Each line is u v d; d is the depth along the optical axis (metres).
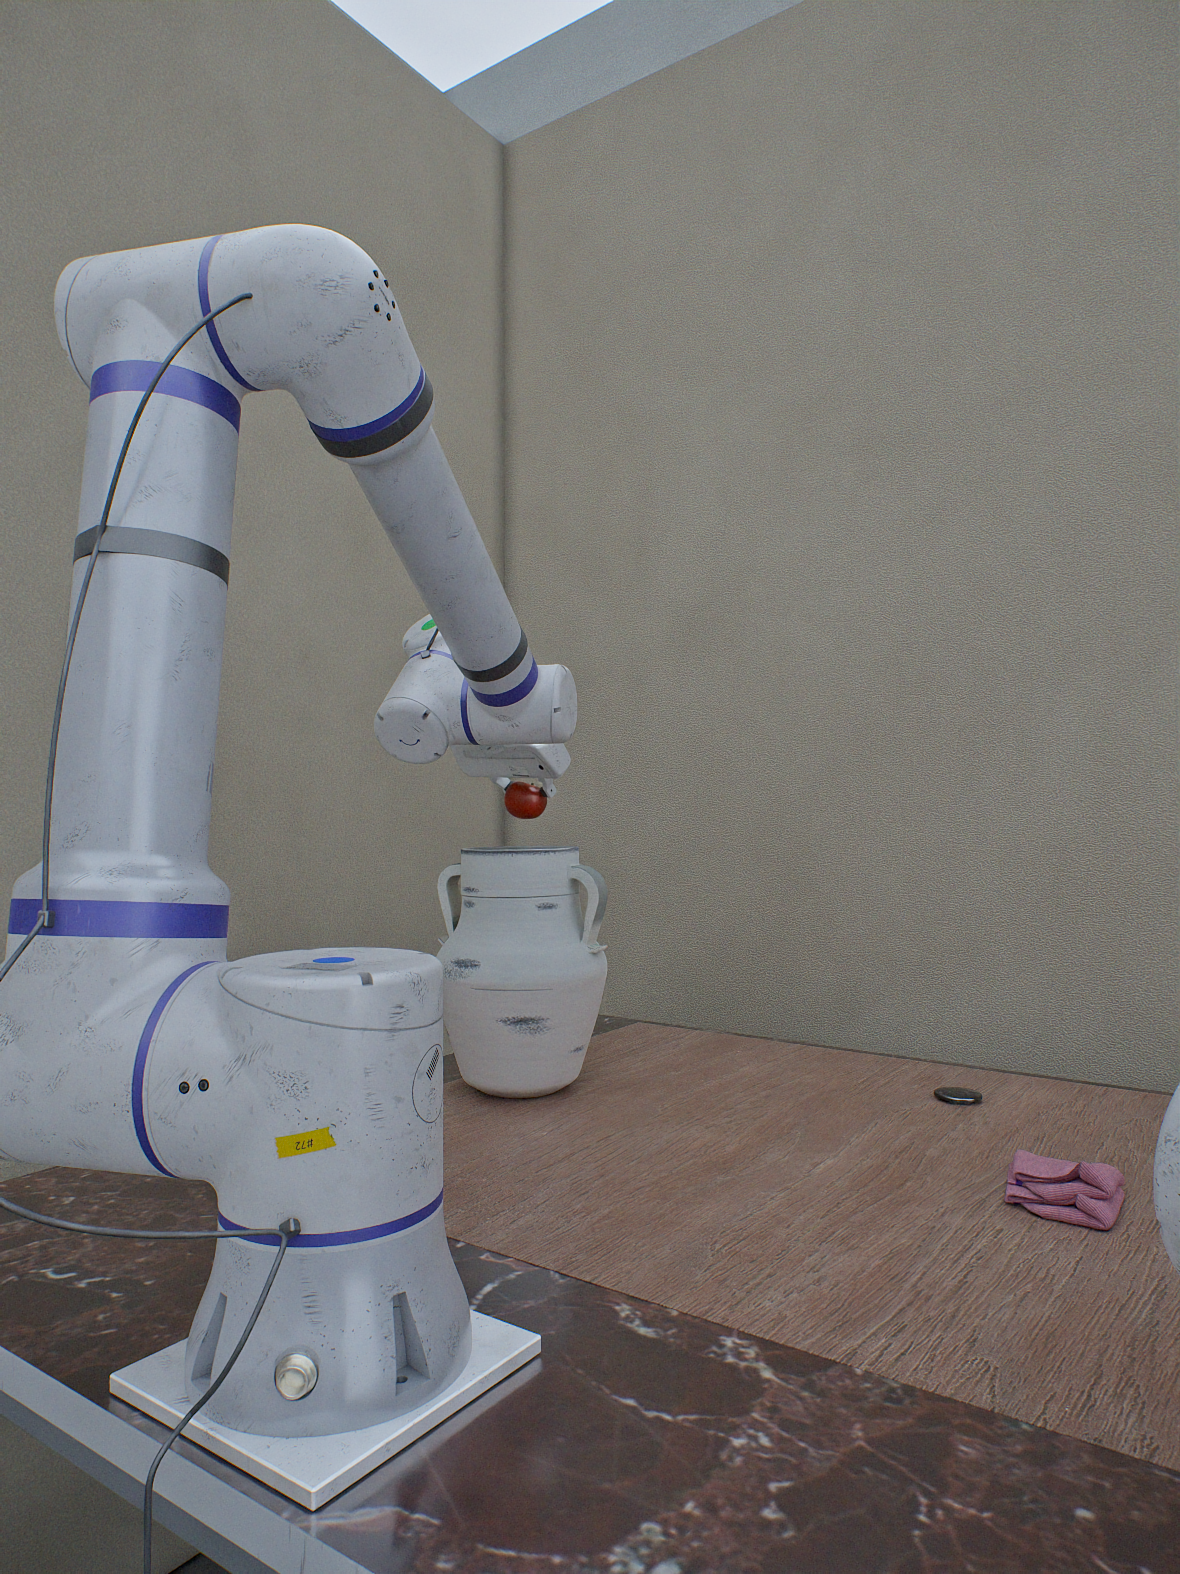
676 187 2.135
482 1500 0.610
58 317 0.843
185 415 0.823
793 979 1.961
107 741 0.776
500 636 1.160
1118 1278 0.894
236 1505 0.620
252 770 1.813
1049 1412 0.696
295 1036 0.675
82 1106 0.715
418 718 1.285
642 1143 1.257
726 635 2.053
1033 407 1.730
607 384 2.226
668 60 2.150
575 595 2.267
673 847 2.115
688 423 2.110
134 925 0.748
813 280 1.958
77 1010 0.730
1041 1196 1.038
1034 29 1.738
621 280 2.210
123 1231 0.609
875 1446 0.661
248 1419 0.654
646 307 2.172
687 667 2.103
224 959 0.814
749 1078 1.558
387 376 0.862
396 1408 0.670
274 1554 0.600
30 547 1.504
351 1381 0.659
